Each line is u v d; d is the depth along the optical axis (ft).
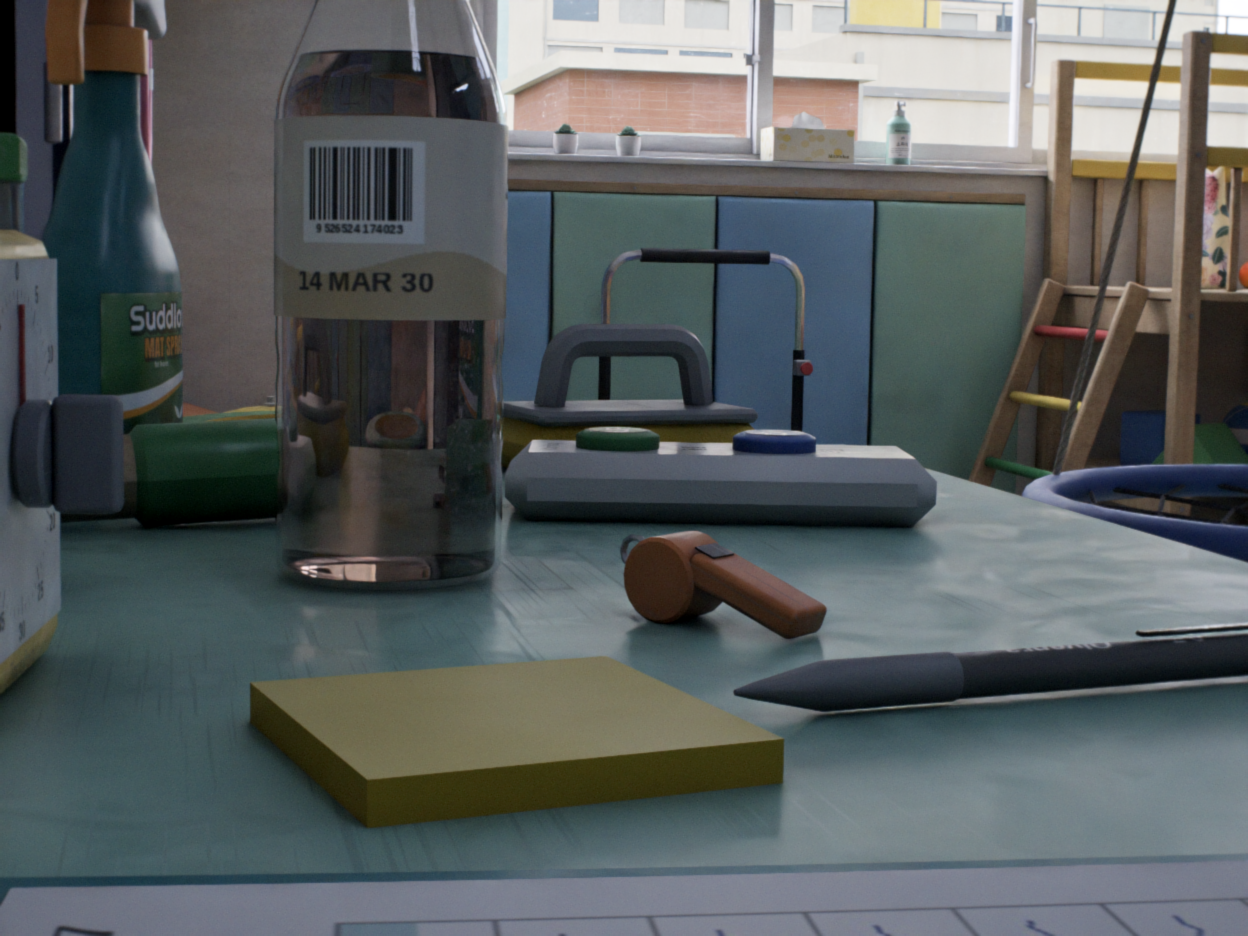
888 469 2.209
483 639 1.529
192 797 1.070
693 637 1.554
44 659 1.420
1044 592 1.798
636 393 16.972
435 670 1.288
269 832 1.009
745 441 2.256
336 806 1.059
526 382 16.752
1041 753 1.203
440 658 1.454
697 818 1.050
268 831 1.010
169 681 1.357
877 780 1.134
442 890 0.881
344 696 1.207
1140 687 1.397
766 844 1.005
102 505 1.281
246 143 16.138
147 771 1.121
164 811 1.042
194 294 16.177
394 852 0.979
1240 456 15.982
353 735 1.110
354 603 1.675
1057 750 1.211
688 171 17.003
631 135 16.886
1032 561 1.985
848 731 1.251
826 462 2.214
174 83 15.956
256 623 1.576
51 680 1.352
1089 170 17.650
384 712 1.167
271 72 16.120
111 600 1.665
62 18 2.459
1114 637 1.584
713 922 0.845
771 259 16.609
